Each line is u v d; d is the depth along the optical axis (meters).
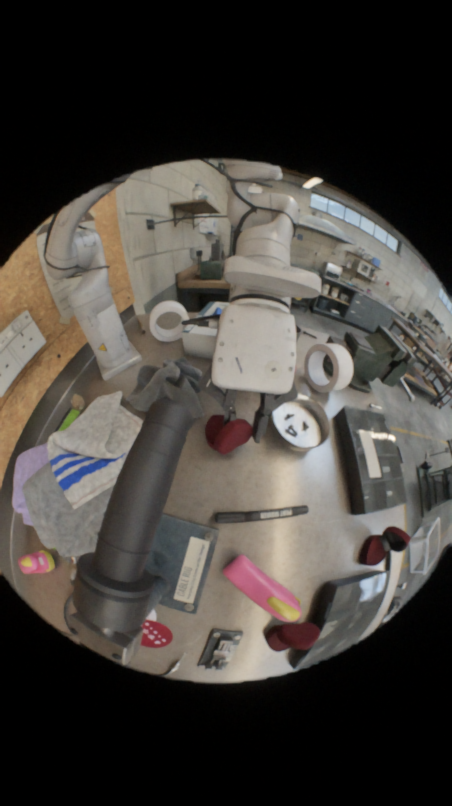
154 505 0.081
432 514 0.673
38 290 0.150
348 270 1.987
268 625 0.115
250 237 0.114
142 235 0.388
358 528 0.185
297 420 0.282
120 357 0.348
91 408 0.272
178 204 0.389
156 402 0.109
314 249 1.901
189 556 0.175
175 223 0.524
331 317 2.742
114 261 0.319
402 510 0.183
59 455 0.185
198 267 1.008
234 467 0.251
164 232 0.501
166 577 0.156
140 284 0.537
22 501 0.141
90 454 0.206
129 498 0.075
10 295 0.087
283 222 0.094
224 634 0.107
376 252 1.247
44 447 0.207
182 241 0.707
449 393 1.145
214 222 1.068
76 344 0.322
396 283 1.557
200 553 0.178
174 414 0.106
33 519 0.134
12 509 0.158
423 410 1.500
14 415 0.183
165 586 0.140
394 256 1.000
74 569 0.060
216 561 0.178
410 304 1.716
